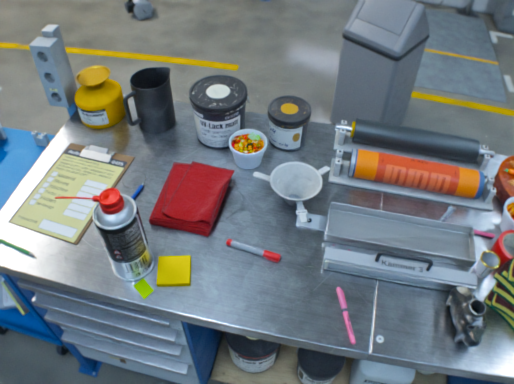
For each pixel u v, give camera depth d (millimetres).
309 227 1119
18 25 3733
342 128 1286
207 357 1475
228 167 1262
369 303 983
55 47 1248
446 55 3292
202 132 1276
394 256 978
